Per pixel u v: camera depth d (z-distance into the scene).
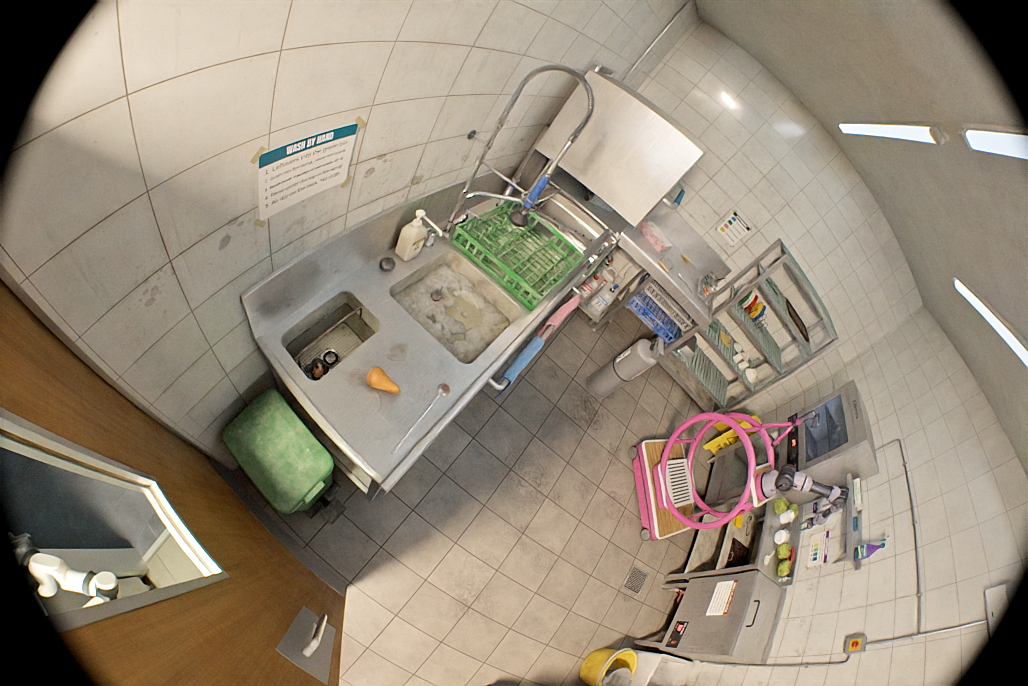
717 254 2.630
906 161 0.601
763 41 0.985
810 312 2.349
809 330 2.397
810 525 1.422
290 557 0.911
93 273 0.207
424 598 1.415
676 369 3.190
